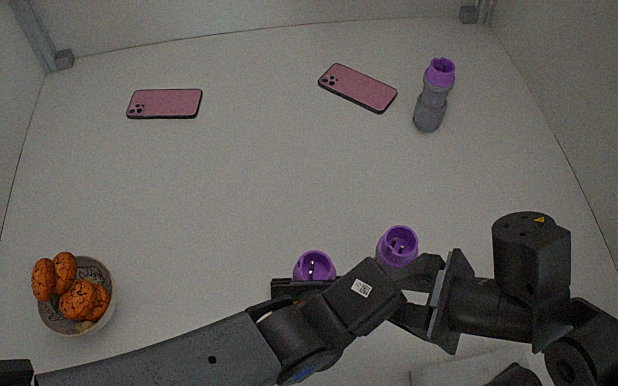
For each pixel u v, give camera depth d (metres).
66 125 0.915
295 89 0.950
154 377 0.273
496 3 1.023
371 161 0.844
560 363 0.344
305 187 0.815
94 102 0.950
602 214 0.742
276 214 0.786
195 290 0.712
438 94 0.783
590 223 0.760
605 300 0.677
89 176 0.838
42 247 0.754
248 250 0.749
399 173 0.828
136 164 0.851
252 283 0.718
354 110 0.914
